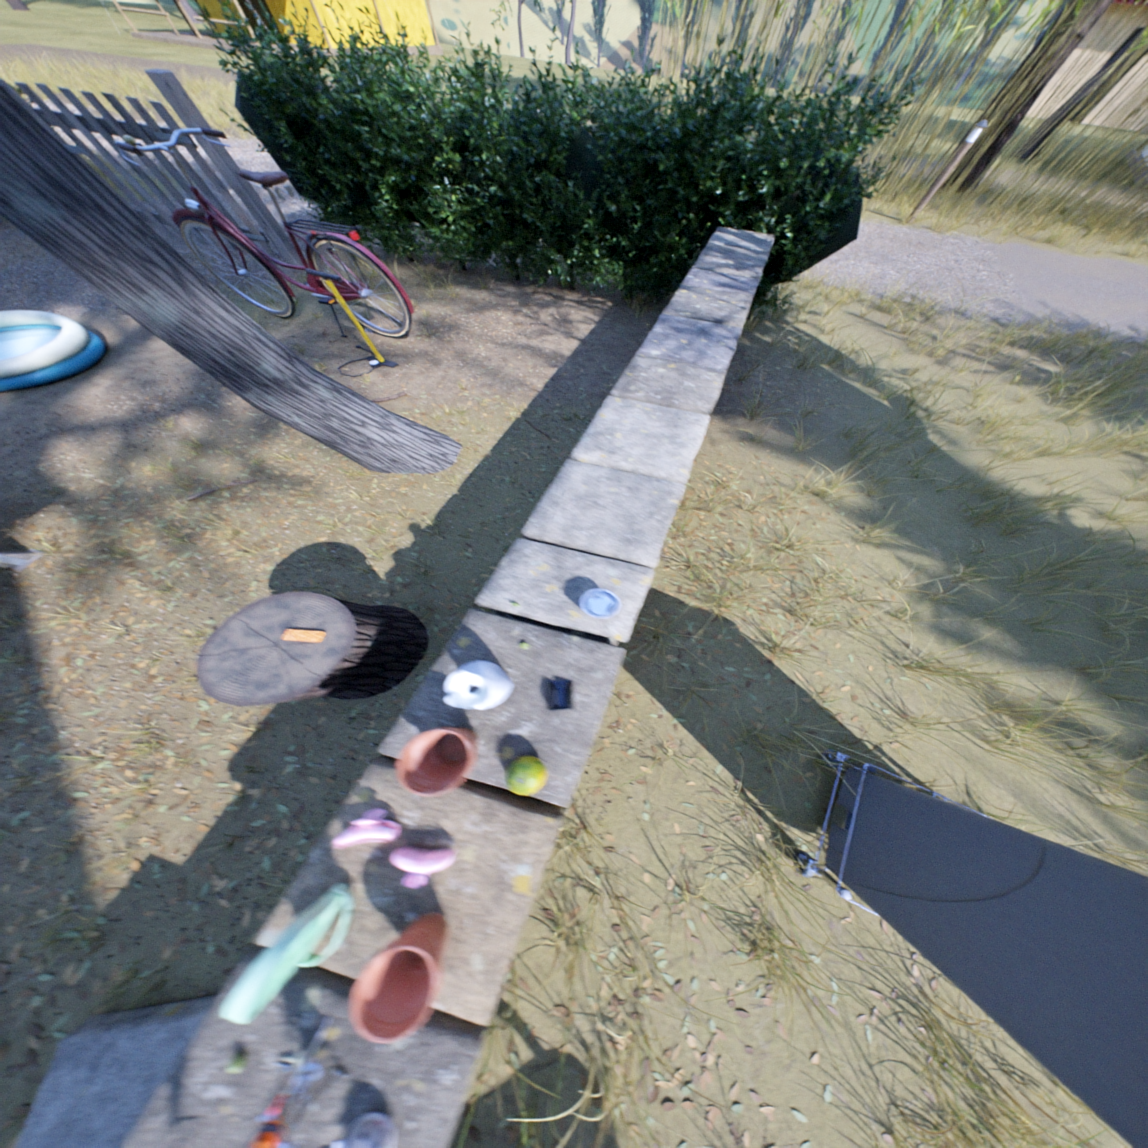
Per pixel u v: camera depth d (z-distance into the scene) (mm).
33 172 824
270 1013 500
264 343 1236
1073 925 589
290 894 565
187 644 1393
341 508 1790
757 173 2101
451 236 2910
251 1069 474
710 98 1890
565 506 1016
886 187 5174
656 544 962
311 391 1393
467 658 775
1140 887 560
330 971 540
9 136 785
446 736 687
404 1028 442
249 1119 454
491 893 578
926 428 2269
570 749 692
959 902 730
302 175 2774
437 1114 463
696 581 1671
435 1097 470
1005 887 690
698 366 1441
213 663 977
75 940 957
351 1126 454
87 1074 818
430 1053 488
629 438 1185
